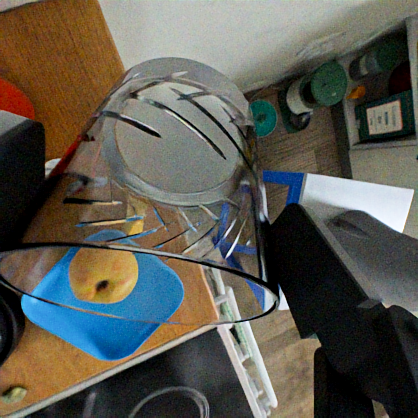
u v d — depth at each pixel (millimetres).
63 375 337
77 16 254
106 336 337
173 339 377
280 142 1300
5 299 279
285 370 1675
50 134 271
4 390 322
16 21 243
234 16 424
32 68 254
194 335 381
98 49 265
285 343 1620
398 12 764
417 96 860
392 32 964
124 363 364
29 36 248
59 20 251
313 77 955
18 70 252
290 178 646
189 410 409
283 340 1609
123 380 367
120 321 337
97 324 330
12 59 249
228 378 414
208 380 405
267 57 756
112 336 339
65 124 273
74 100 270
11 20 242
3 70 249
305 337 58
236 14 420
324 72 951
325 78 957
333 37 767
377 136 1110
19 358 317
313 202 594
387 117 1031
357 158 1197
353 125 1195
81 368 341
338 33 768
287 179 661
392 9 710
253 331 1533
